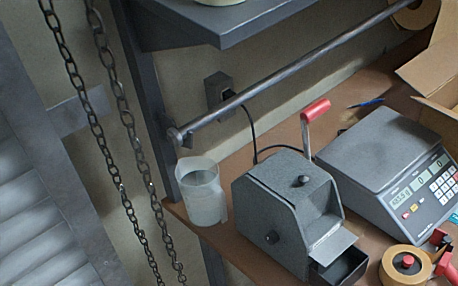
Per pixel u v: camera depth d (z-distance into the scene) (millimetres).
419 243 1111
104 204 1112
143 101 968
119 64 925
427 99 1234
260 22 698
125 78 954
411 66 1274
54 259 1041
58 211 956
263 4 706
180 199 1218
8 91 717
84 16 821
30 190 880
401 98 1490
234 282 1858
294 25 1234
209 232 1162
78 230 985
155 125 1010
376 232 1165
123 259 1280
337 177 1154
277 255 1077
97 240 1043
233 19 680
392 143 1182
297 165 967
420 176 1155
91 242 1033
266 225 1023
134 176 1130
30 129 779
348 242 1003
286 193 920
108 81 929
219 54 1102
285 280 1079
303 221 965
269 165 967
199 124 978
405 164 1137
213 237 1153
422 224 1126
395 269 1042
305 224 980
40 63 812
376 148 1170
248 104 1285
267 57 1230
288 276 1086
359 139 1190
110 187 1095
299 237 949
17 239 922
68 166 875
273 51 1234
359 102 1477
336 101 1479
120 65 928
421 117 1284
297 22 1236
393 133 1205
